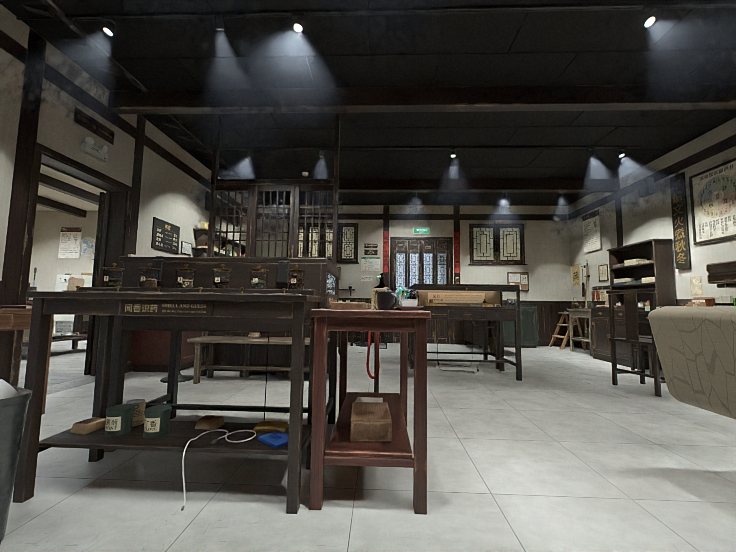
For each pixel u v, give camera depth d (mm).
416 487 1291
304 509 1304
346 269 7192
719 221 3919
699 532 1204
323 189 3756
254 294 1337
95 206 7186
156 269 1669
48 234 7532
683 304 4388
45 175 5395
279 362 3623
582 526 1227
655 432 2173
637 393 3166
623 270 5402
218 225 5803
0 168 2471
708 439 2069
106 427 1458
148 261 1855
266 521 1229
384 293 1402
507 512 1304
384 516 1268
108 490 1414
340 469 1624
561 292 6969
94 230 7496
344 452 1334
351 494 1412
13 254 2563
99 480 1492
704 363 154
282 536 1151
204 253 5352
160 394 2887
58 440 1404
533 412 2547
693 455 1839
